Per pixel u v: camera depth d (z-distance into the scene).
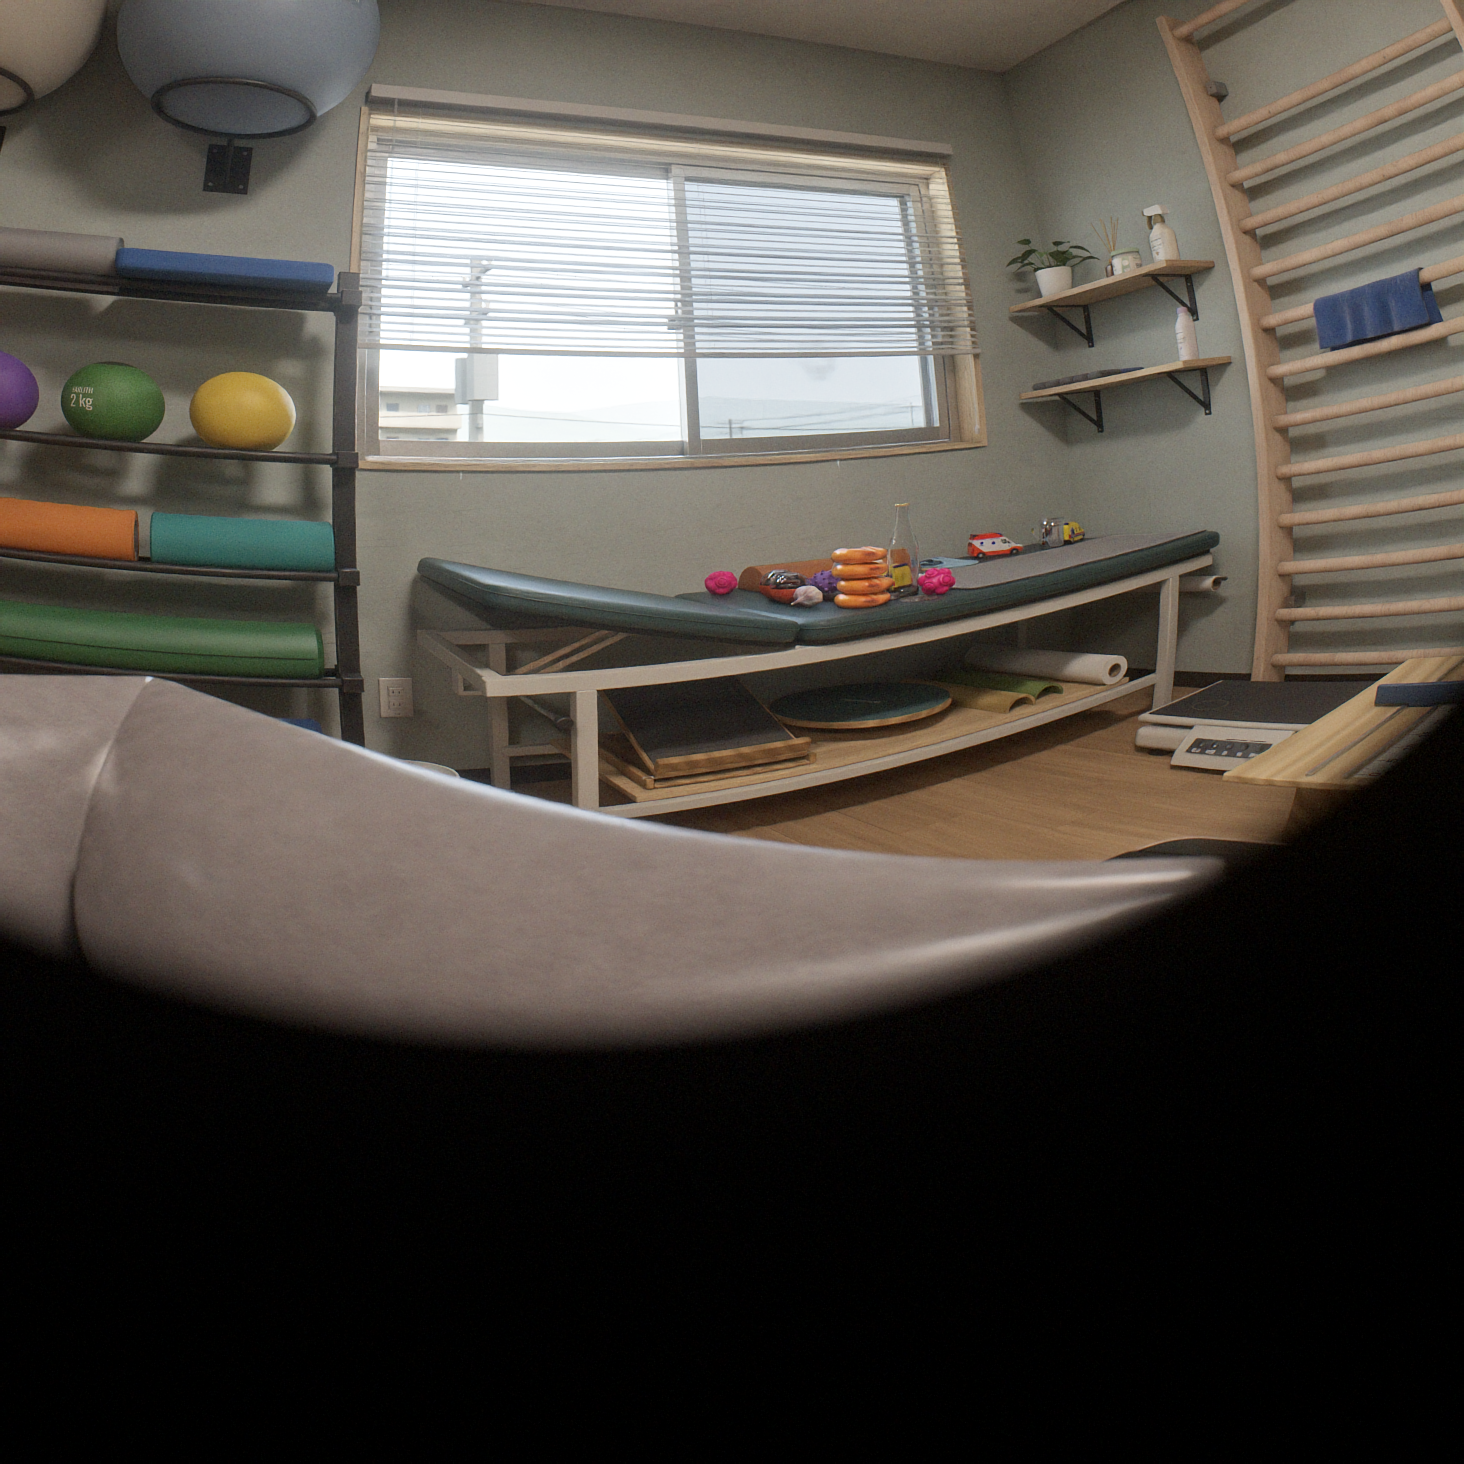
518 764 1.749
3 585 1.627
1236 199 2.058
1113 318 2.491
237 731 0.453
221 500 1.872
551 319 2.249
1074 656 1.752
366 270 2.282
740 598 1.867
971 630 1.567
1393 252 1.643
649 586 2.043
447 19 2.557
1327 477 1.663
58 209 2.040
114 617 1.481
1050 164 2.844
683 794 1.320
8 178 2.031
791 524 2.207
